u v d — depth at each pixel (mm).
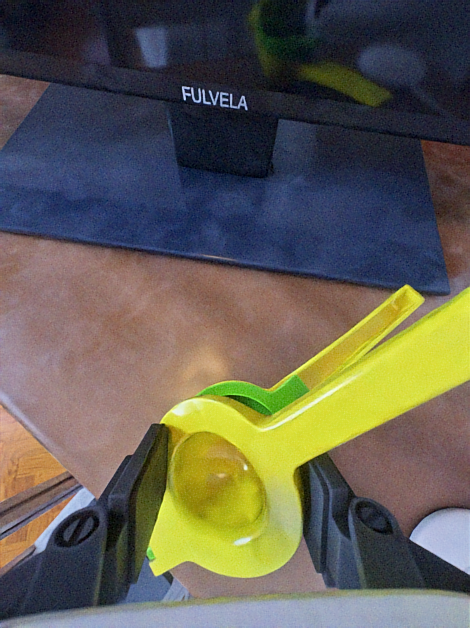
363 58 136
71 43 148
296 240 214
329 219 224
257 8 124
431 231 226
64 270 203
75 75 164
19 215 206
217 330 192
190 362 181
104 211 213
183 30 136
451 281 221
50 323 186
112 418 165
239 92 159
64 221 207
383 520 62
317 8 122
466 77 138
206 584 137
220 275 210
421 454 167
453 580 53
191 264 212
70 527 57
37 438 161
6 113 269
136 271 207
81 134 247
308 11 123
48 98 264
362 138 270
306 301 205
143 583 538
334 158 255
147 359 180
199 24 133
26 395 167
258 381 179
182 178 233
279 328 195
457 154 287
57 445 157
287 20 127
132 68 155
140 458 78
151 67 153
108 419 164
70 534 55
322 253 210
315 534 74
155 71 155
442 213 251
